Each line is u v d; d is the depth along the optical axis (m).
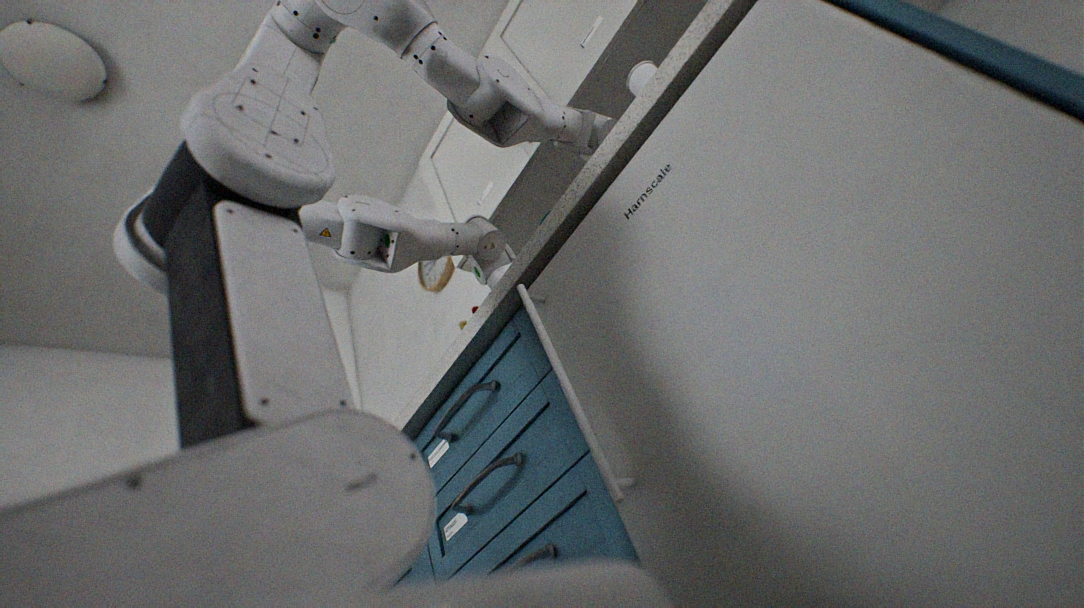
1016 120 0.384
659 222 0.627
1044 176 0.366
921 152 0.428
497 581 0.185
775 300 0.496
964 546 0.358
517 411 0.805
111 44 1.924
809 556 0.429
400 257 1.024
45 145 2.074
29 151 2.068
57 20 1.820
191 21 1.963
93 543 0.232
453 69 0.882
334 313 3.025
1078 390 0.332
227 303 0.438
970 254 0.389
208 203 0.505
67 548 0.225
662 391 0.573
